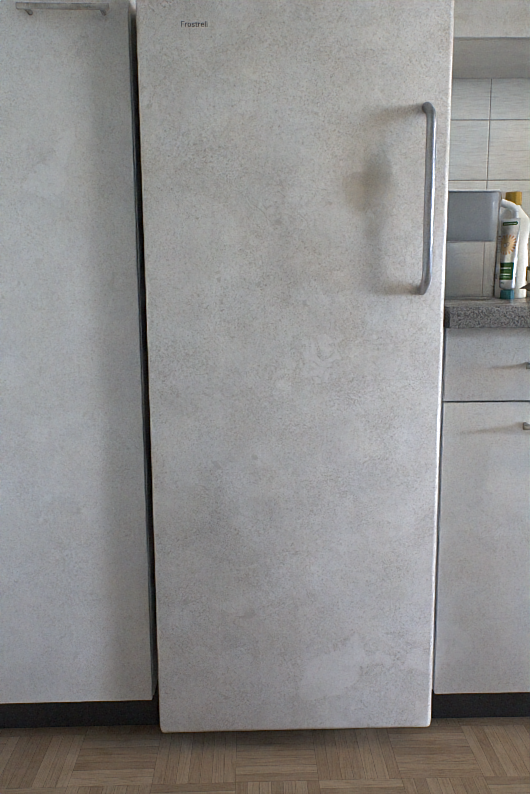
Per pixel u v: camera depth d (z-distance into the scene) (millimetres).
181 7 1250
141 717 1583
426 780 1409
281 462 1386
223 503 1396
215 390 1360
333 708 1472
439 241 1327
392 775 1423
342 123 1289
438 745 1512
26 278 1356
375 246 1325
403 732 1555
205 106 1278
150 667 1490
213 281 1327
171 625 1433
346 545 1417
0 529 1433
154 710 1581
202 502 1394
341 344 1352
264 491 1394
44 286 1359
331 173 1302
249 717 1470
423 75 1279
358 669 1460
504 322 1356
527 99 1882
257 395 1364
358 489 1399
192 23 1255
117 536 1442
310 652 1451
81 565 1450
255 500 1397
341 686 1465
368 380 1365
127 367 1388
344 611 1439
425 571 1430
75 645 1477
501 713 1606
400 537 1417
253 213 1309
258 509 1400
